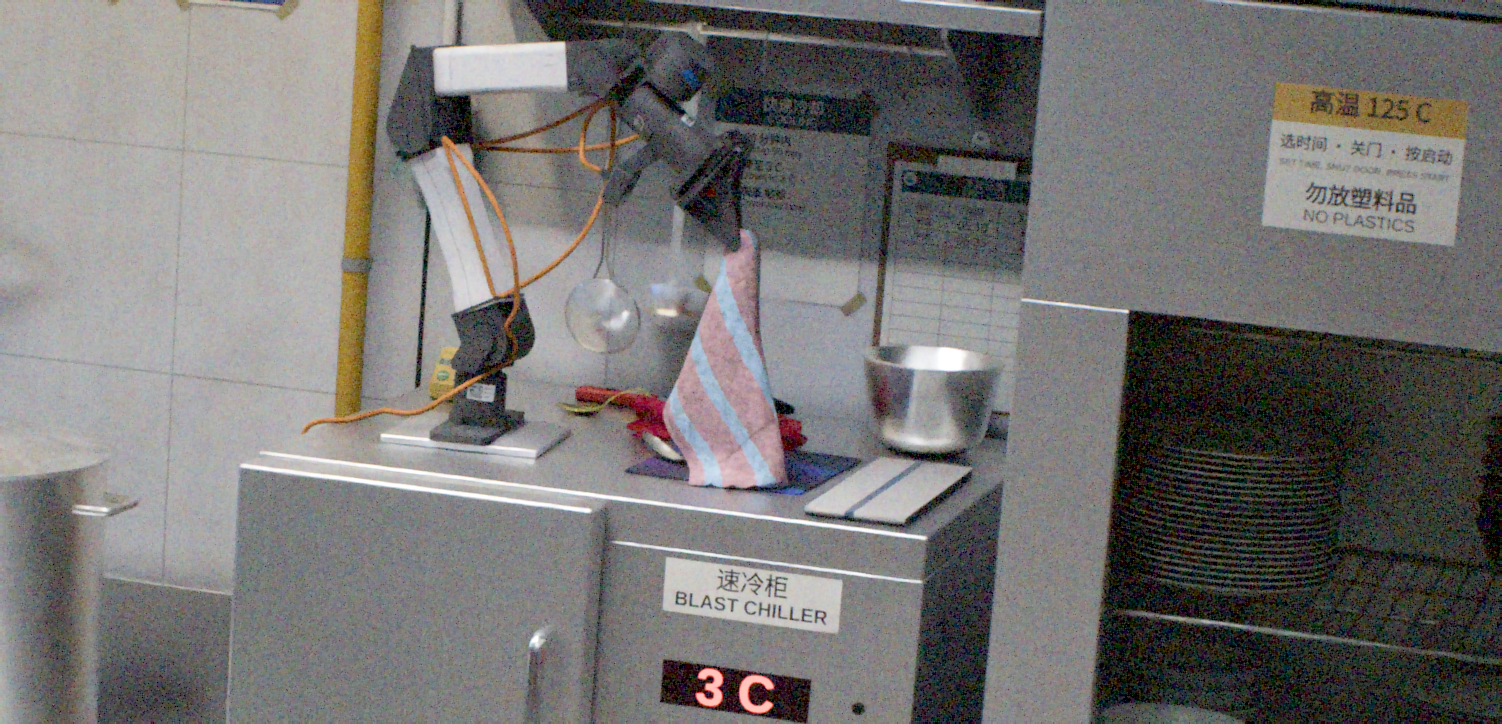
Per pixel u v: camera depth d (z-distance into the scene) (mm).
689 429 4535
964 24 4537
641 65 4463
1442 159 4020
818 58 4910
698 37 4886
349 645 4461
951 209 4886
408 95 4609
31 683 4903
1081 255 4164
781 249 4970
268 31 5144
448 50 4591
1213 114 4090
